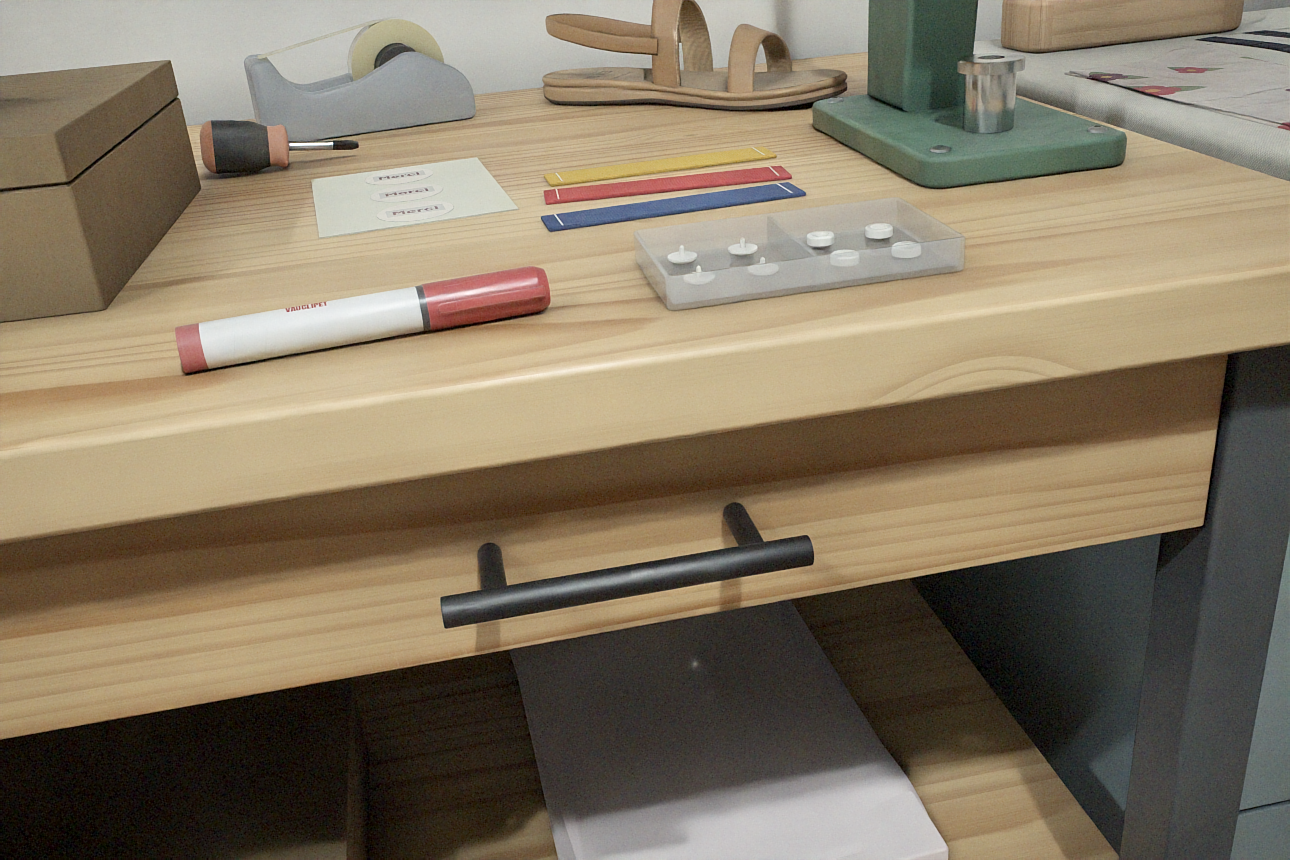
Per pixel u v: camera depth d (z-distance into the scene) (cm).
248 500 40.1
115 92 56.6
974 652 112.1
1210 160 59.0
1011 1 93.8
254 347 42.4
